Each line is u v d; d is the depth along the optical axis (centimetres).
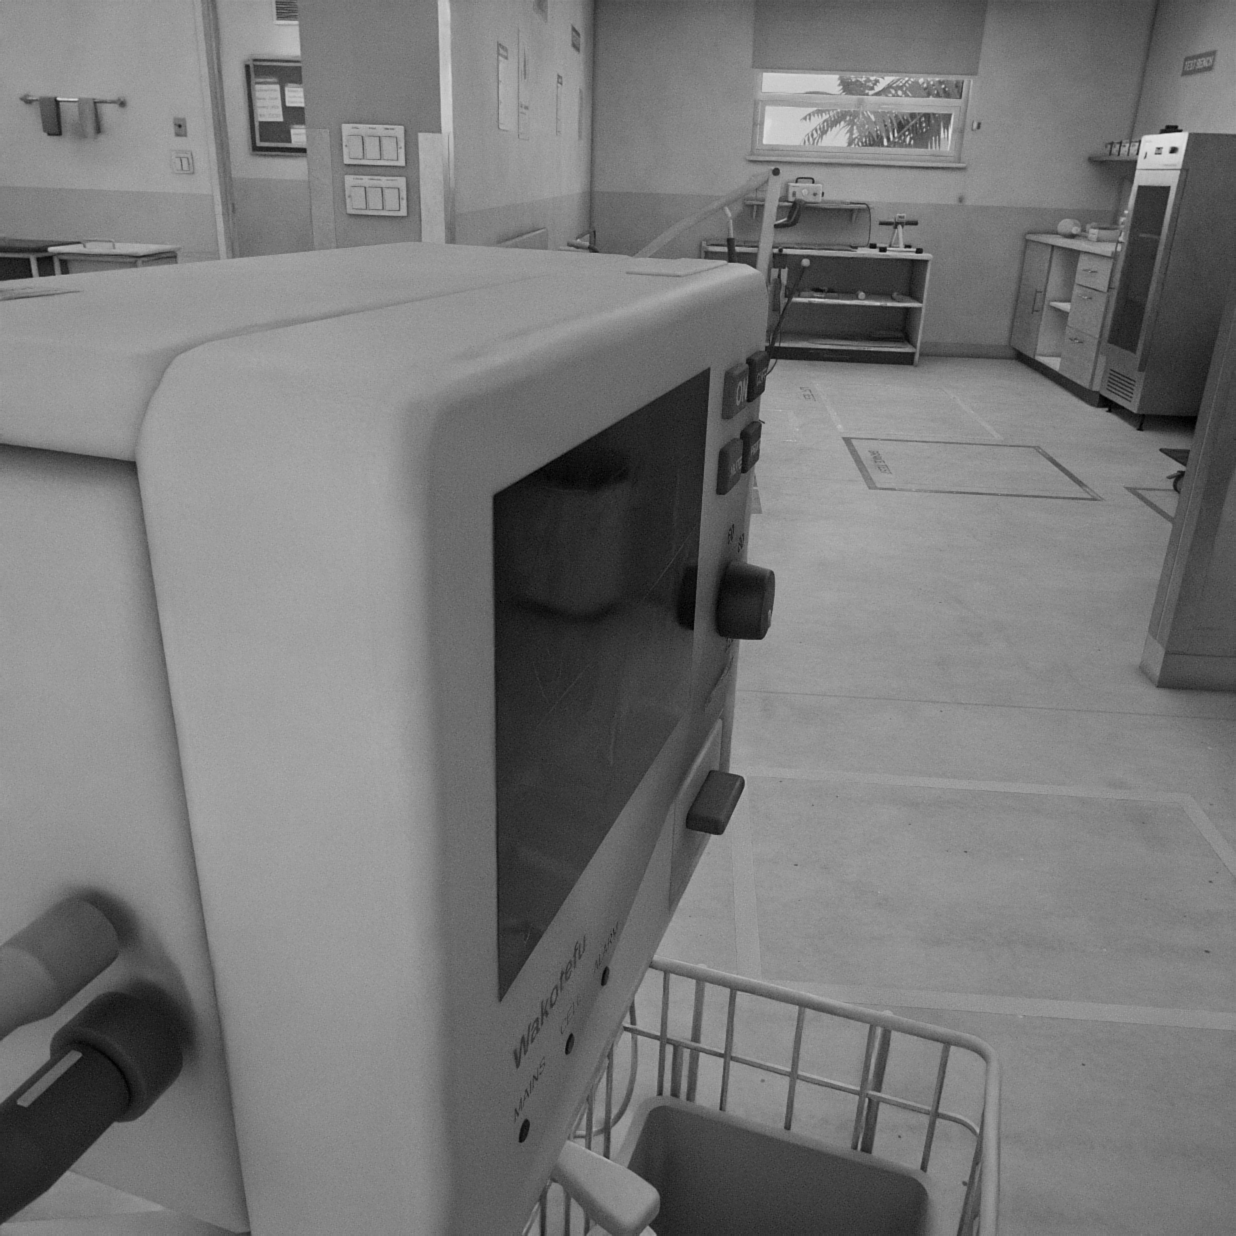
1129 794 239.9
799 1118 154.5
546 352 20.7
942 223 791.6
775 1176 57.3
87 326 19.4
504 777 21.4
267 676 18.3
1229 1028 173.9
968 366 785.8
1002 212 786.2
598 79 770.7
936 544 399.8
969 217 788.9
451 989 20.6
